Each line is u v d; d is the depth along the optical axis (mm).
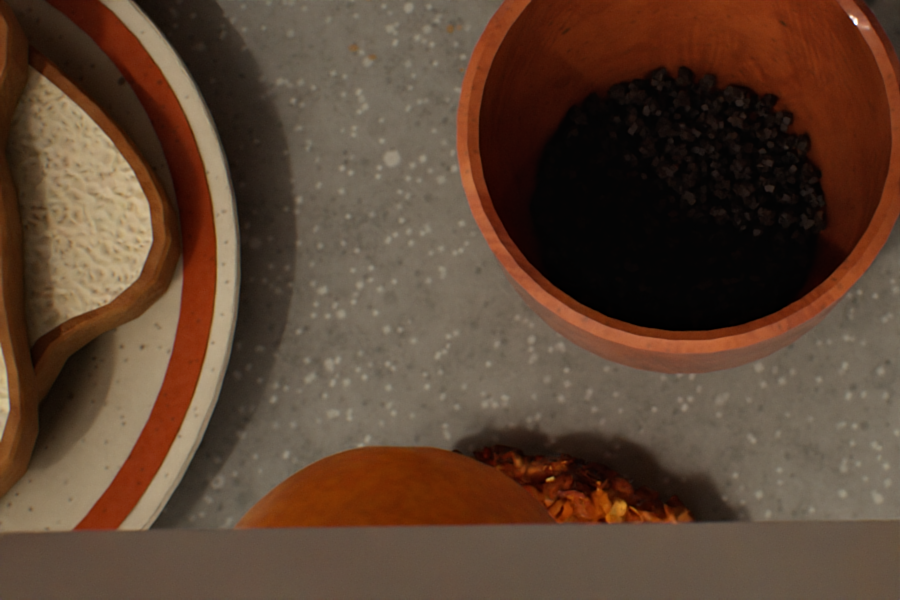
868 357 429
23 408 380
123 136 406
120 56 425
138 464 401
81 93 407
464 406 425
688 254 412
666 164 415
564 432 424
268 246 434
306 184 438
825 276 393
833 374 428
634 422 424
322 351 428
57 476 402
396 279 432
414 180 439
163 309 411
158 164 420
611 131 419
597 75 417
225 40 447
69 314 397
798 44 400
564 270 413
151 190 403
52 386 418
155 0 450
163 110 422
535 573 112
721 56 417
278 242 434
